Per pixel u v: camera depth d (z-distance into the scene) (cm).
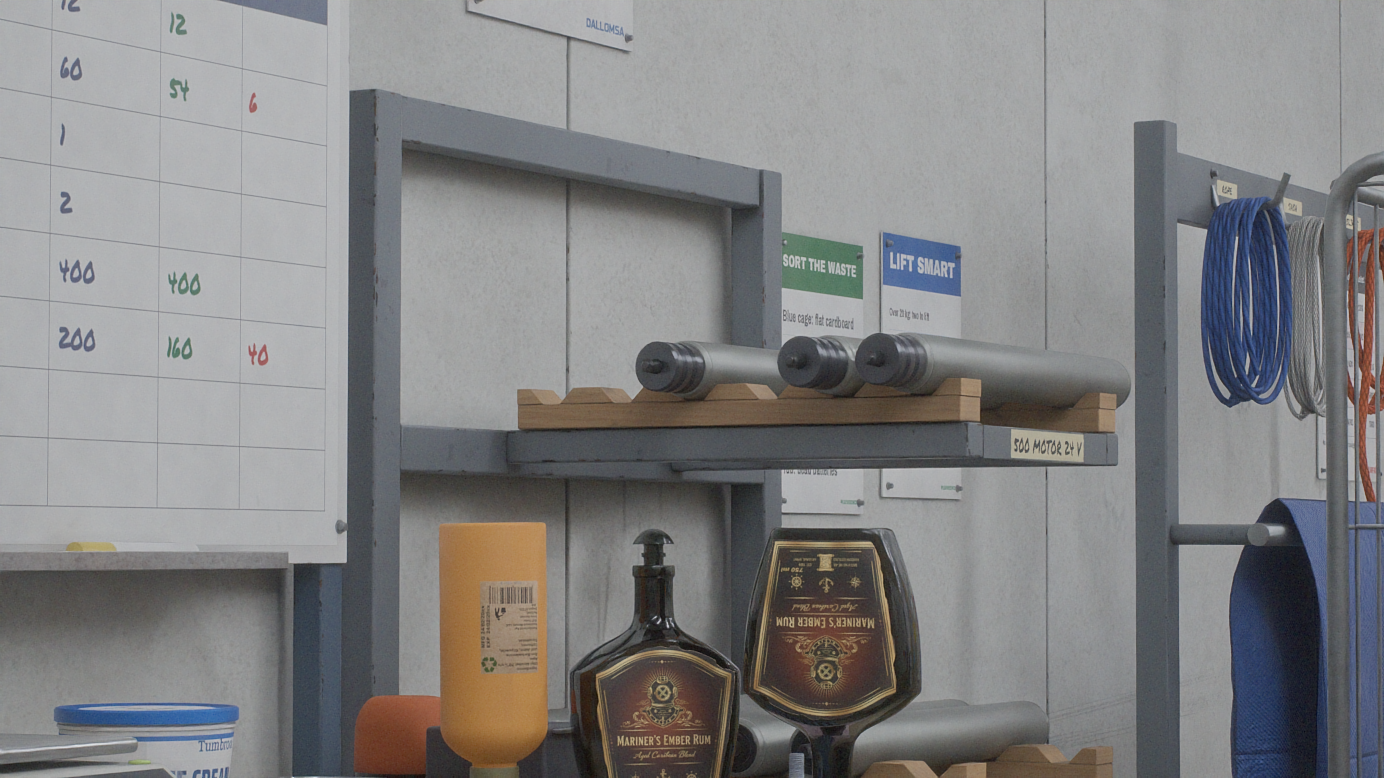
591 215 331.8
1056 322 431.2
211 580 278.0
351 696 289.2
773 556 250.6
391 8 302.4
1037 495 424.9
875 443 289.3
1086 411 311.9
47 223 252.5
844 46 380.6
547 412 304.4
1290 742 416.0
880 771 288.4
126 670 268.3
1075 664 434.3
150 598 271.1
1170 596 397.4
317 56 282.9
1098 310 443.4
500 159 308.6
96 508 256.7
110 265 258.8
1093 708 439.2
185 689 274.7
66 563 246.0
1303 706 419.3
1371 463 538.9
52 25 253.4
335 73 285.1
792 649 249.7
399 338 292.6
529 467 310.5
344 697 289.6
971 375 290.0
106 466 257.9
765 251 351.4
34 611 258.8
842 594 249.0
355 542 289.6
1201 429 475.1
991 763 314.0
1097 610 441.0
